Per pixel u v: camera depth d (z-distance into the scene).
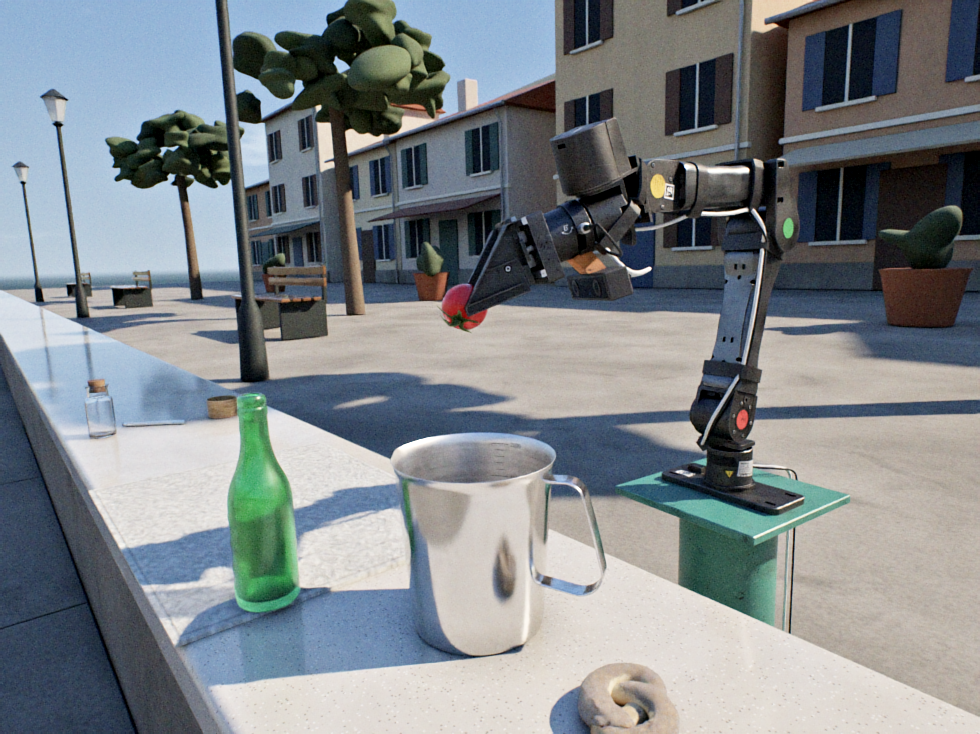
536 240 0.645
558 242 0.672
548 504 0.560
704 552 0.889
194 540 0.787
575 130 0.676
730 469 0.888
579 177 0.662
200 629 0.593
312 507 0.881
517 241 0.659
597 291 0.677
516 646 0.553
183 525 0.834
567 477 0.550
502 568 0.528
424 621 0.559
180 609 0.629
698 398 0.894
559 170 0.677
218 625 0.598
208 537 0.794
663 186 0.731
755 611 0.883
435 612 0.545
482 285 0.662
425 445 0.631
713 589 0.888
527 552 0.539
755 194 0.826
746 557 0.868
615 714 0.440
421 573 0.546
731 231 0.893
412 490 0.530
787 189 0.849
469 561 0.522
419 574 0.549
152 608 0.639
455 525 0.517
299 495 0.928
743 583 0.874
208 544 0.774
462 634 0.539
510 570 0.532
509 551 0.527
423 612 0.557
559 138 0.656
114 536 0.807
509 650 0.550
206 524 0.835
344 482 0.977
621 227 0.683
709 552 0.884
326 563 0.715
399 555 0.728
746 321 0.867
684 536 0.921
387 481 0.975
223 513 0.870
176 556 0.745
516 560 0.533
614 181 0.671
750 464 0.893
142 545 0.778
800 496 0.864
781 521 0.810
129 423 1.389
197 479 1.014
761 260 0.844
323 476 1.008
